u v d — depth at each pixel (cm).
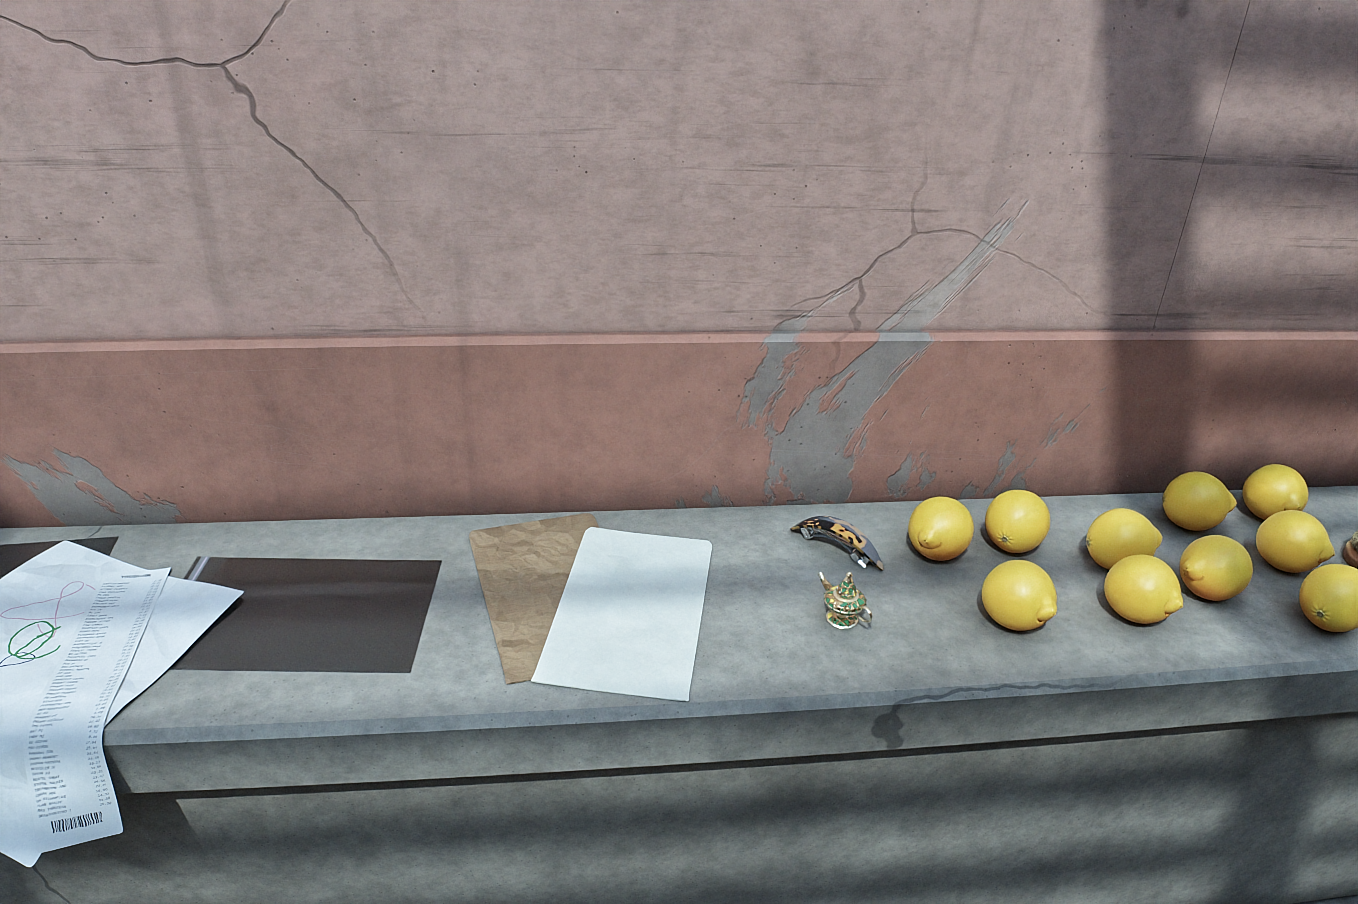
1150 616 83.5
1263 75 84.8
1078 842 96.3
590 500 98.4
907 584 90.1
